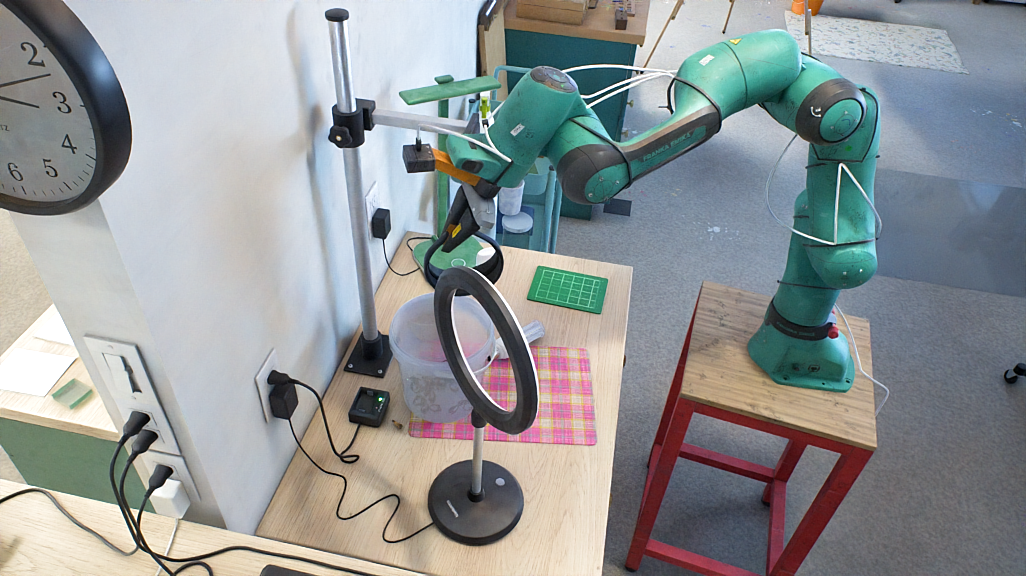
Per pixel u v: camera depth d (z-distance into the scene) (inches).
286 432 52.21
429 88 60.54
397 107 65.40
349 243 58.77
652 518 71.33
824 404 58.88
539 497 52.20
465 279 38.89
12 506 44.10
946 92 171.31
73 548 42.23
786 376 60.63
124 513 38.04
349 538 49.26
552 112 40.45
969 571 80.37
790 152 147.62
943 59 185.61
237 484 45.61
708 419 95.03
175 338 35.86
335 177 53.34
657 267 118.26
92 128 24.56
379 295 67.70
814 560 80.65
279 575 38.71
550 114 40.49
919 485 88.58
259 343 45.35
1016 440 94.34
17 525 43.18
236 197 39.48
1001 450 93.04
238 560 42.06
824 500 61.53
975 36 198.28
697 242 123.72
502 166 42.38
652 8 205.00
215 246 38.16
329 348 58.24
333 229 54.71
